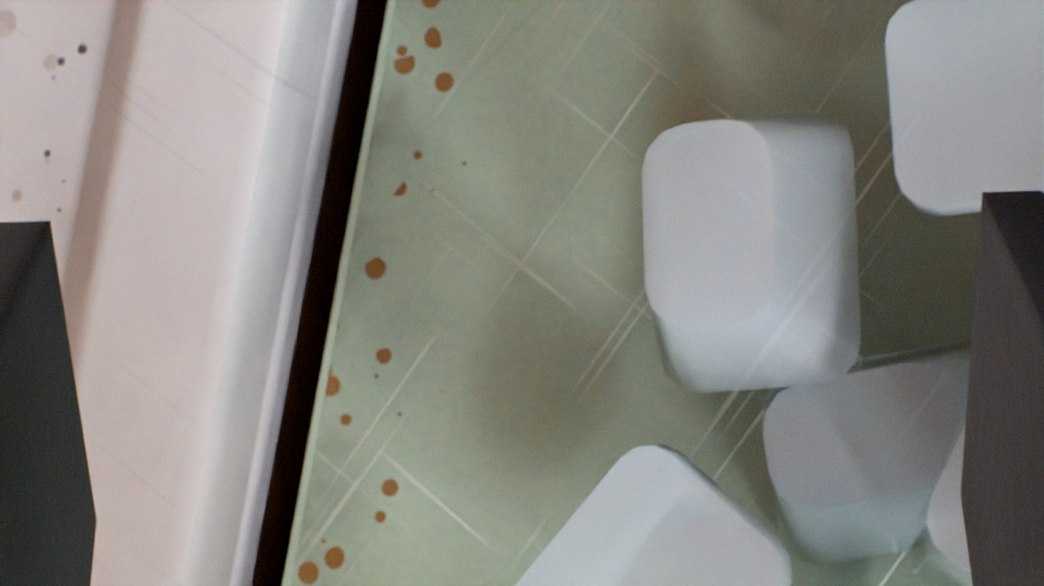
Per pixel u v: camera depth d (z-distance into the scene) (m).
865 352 0.320
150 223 0.342
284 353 0.350
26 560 0.065
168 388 0.338
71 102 0.355
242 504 0.345
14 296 0.065
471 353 0.338
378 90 0.347
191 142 0.341
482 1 0.344
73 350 0.344
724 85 0.331
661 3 0.335
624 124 0.335
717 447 0.325
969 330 0.316
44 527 0.067
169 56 0.344
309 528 0.342
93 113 0.353
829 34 0.327
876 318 0.320
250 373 0.342
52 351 0.069
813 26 0.328
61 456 0.070
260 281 0.341
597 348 0.332
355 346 0.343
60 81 0.356
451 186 0.342
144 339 0.340
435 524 0.336
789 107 0.327
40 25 0.358
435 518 0.336
